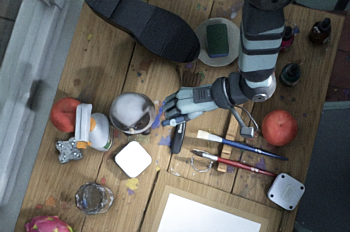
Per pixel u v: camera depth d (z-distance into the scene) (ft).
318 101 3.960
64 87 4.122
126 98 3.574
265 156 3.934
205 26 4.053
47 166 4.047
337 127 5.721
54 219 3.813
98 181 4.002
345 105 5.750
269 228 3.833
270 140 3.770
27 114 4.246
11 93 4.181
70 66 4.142
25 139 4.258
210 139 3.872
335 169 5.663
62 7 4.355
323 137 5.718
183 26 3.868
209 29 3.958
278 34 2.545
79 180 4.014
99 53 4.139
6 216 4.184
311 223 5.605
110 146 3.953
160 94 4.057
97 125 3.599
